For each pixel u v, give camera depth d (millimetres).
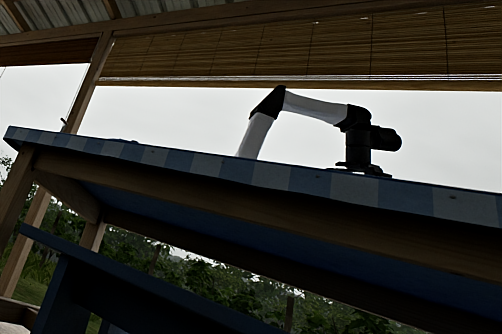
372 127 1033
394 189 563
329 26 1929
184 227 1323
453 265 528
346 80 1715
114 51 2836
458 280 720
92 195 1515
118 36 2907
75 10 3391
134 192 903
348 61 1757
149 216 1410
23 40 3715
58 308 865
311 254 971
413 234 570
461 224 541
